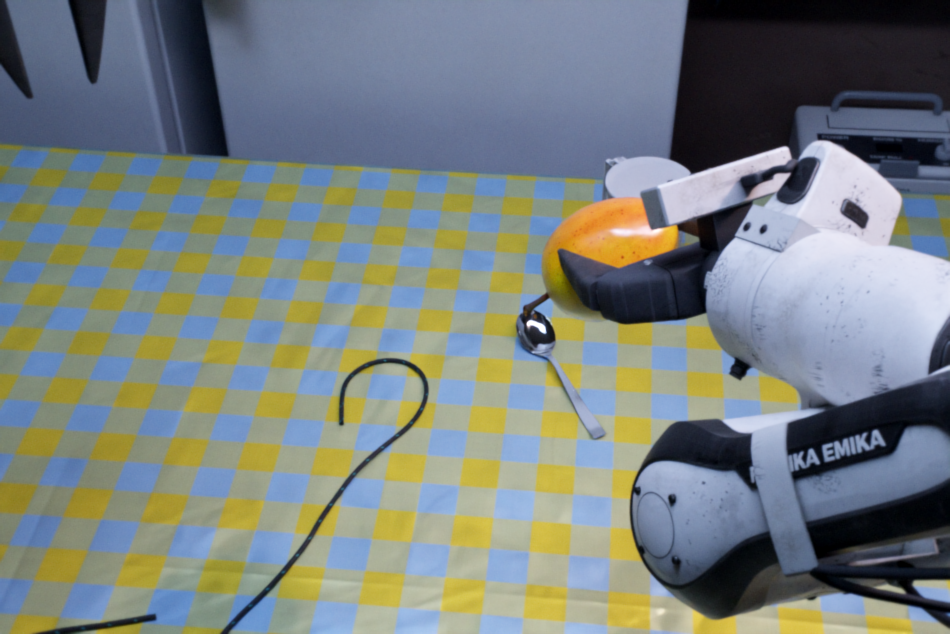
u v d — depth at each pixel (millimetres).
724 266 745
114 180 1663
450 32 1649
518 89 1692
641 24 1612
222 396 1374
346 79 1713
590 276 835
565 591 1184
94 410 1361
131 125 1791
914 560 672
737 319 729
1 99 1790
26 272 1529
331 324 1456
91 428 1342
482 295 1490
